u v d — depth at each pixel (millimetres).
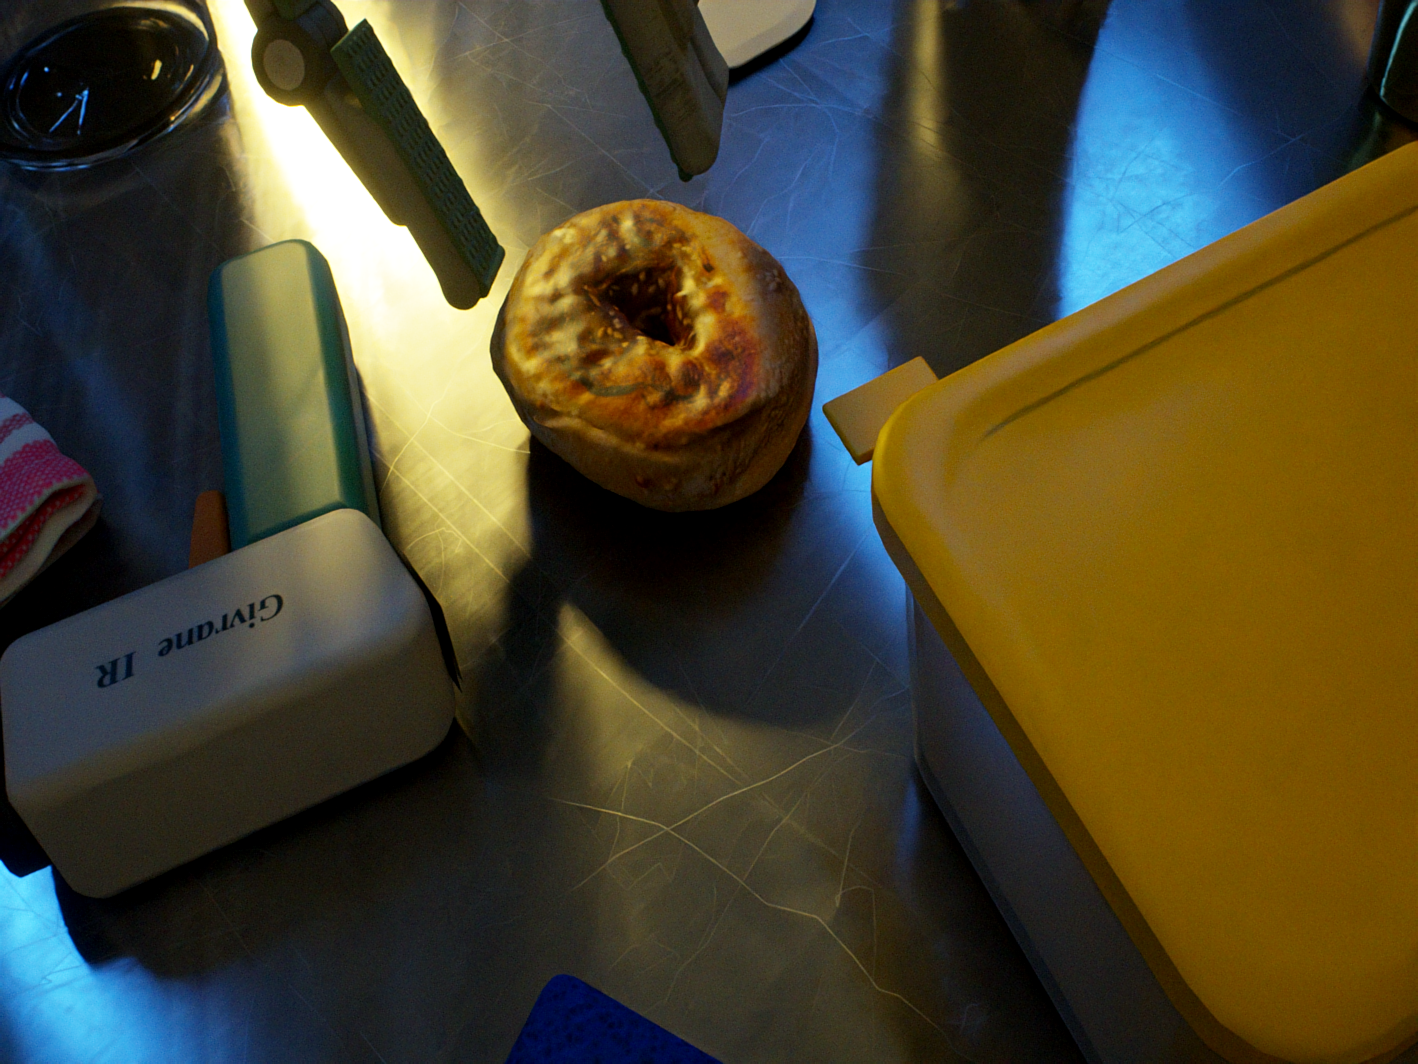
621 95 490
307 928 323
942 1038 301
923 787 335
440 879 328
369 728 325
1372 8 495
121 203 472
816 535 379
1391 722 237
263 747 314
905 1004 306
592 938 318
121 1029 313
